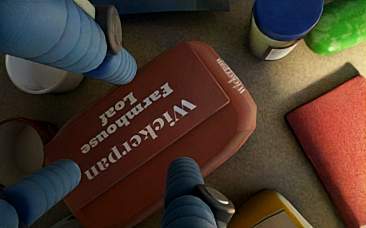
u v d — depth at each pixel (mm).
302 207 283
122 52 86
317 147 274
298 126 278
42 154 328
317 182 281
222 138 191
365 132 267
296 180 285
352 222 266
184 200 68
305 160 284
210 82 190
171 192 81
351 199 267
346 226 275
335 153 271
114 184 200
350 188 268
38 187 86
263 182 290
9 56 300
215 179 299
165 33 315
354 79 271
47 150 211
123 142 199
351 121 270
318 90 285
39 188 86
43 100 338
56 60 50
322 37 258
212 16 307
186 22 311
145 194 199
